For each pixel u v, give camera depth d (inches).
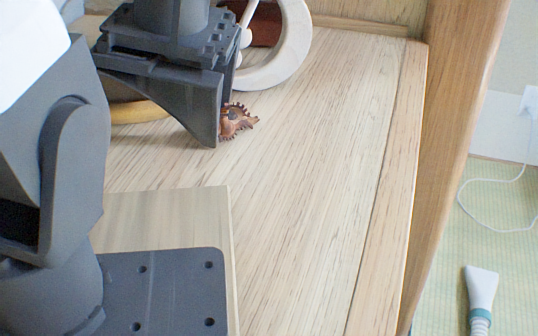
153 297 10.24
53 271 8.20
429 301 47.31
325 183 14.76
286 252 12.56
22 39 6.37
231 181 14.87
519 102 59.49
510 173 63.53
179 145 16.41
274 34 22.06
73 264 8.63
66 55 7.28
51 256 7.44
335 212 13.74
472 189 60.96
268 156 15.87
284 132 16.98
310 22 18.02
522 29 53.91
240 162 15.63
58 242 7.50
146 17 12.96
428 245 30.96
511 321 45.00
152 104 17.49
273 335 10.58
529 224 55.66
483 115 62.33
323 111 18.09
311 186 14.66
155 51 13.18
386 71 20.76
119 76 13.82
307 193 14.40
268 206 13.96
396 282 11.67
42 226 7.33
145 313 9.91
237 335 9.97
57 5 25.36
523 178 62.64
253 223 13.42
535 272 49.78
